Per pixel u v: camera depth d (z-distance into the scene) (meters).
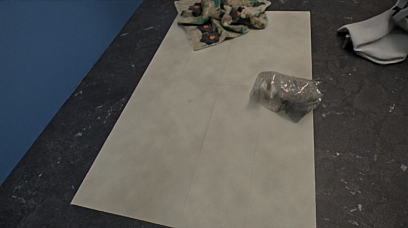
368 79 0.575
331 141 0.485
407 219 0.385
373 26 0.611
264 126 0.525
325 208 0.409
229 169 0.472
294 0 0.833
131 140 0.542
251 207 0.423
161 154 0.511
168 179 0.474
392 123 0.495
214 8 0.756
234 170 0.470
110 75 0.693
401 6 0.583
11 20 0.492
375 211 0.398
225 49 0.707
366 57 0.611
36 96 0.563
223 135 0.523
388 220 0.388
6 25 0.484
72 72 0.657
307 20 0.751
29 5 0.524
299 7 0.802
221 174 0.468
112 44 0.791
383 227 0.382
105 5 0.753
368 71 0.591
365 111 0.520
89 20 0.696
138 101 0.615
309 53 0.655
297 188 0.435
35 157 0.543
